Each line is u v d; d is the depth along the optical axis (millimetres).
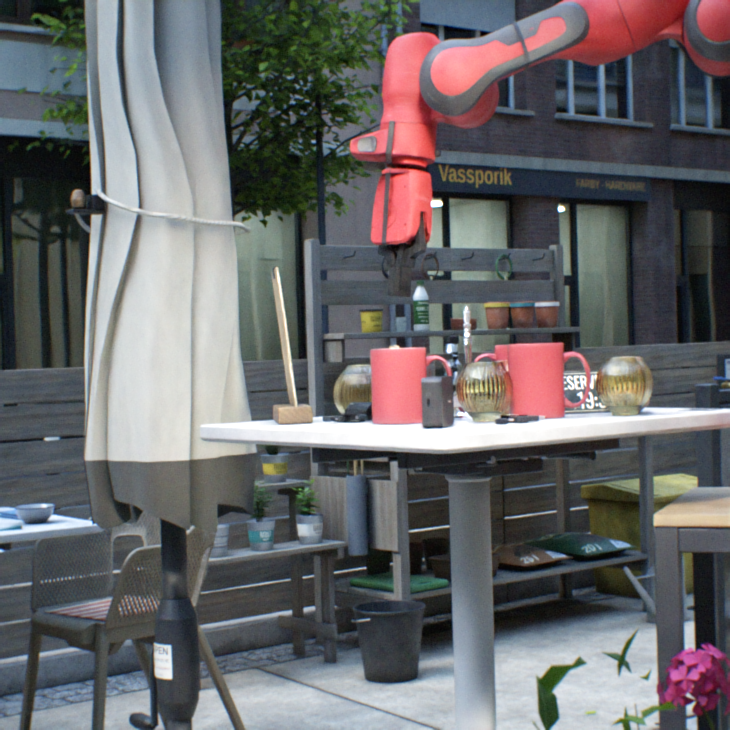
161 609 2791
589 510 7774
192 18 2706
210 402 2676
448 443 1865
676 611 2103
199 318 2685
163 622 2779
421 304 6909
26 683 4857
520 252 7461
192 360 2675
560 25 2210
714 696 1385
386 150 2318
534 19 2215
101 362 2713
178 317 2671
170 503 2652
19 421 5936
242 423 2349
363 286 6830
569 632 6751
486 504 2258
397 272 2337
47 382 6013
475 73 2212
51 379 6025
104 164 2749
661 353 8373
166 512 2653
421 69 2248
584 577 7943
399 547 6202
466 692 2253
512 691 5647
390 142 2317
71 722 5412
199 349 2675
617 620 6997
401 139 2315
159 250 2663
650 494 7191
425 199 2317
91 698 5763
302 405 2297
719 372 8360
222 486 2730
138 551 4565
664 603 2108
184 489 2649
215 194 2728
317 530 6192
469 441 1883
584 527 7968
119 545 6209
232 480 2741
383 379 2145
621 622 6944
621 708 5326
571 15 2211
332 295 6717
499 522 7574
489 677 2257
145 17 2681
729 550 2077
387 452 2300
